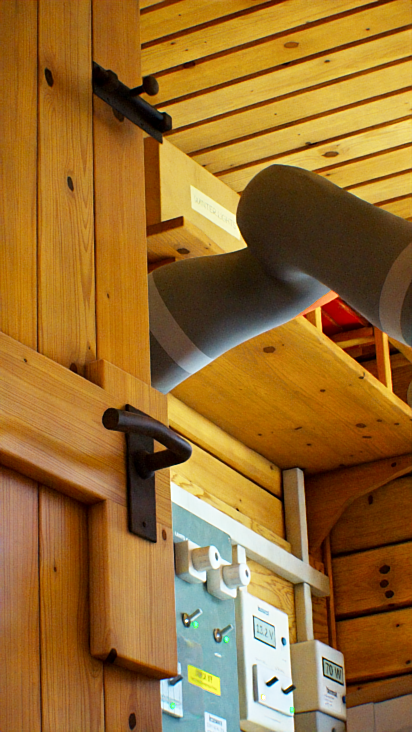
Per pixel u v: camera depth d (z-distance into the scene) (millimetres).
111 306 1835
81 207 1833
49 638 1610
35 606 1604
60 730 1589
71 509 1689
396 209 3655
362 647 3853
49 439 1647
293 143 3416
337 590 3926
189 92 3246
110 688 1669
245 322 2379
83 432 1696
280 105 3297
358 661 3847
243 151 3435
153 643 1707
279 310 2391
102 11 1968
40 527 1641
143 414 1785
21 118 1780
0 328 1664
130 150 1944
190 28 3080
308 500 3886
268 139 3400
